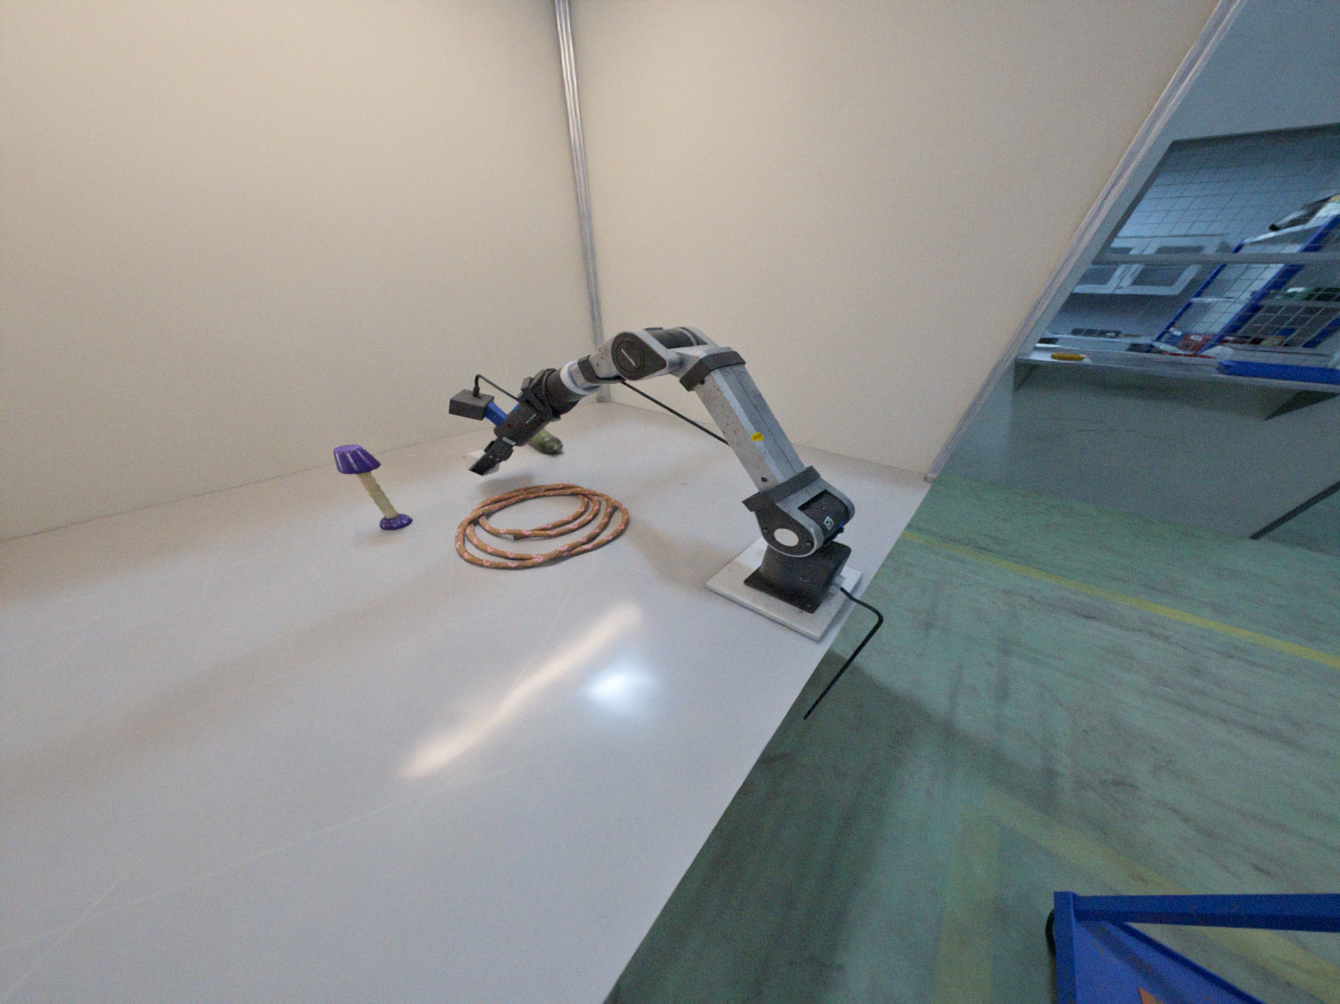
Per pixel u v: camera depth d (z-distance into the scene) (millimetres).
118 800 274
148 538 542
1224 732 1072
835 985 666
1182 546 1872
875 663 1242
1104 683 1198
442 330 801
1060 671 1233
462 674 368
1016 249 546
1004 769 974
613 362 411
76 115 431
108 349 518
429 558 519
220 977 206
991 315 601
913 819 877
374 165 617
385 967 211
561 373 516
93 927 221
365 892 236
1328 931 412
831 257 677
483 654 388
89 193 457
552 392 552
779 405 899
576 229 907
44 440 515
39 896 231
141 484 596
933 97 512
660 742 318
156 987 203
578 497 676
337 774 292
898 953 699
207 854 250
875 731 1050
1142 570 1700
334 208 608
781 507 370
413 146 640
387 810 273
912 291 640
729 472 782
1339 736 1070
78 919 224
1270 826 883
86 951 213
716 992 656
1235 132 1369
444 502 650
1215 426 1799
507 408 997
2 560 494
